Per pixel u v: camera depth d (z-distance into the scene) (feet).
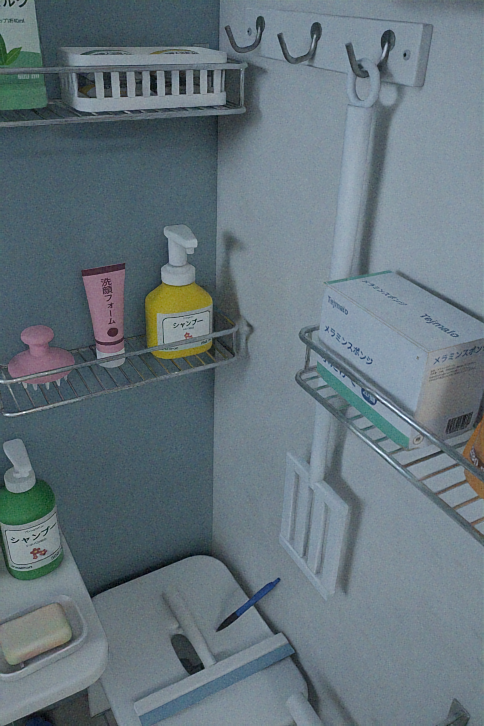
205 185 2.757
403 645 2.315
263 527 3.168
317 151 2.108
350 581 2.544
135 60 2.049
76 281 2.668
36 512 2.715
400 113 1.747
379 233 1.931
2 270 2.494
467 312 1.696
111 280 2.512
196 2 2.390
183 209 2.758
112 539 3.458
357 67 1.653
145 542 3.595
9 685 2.446
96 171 2.497
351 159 1.762
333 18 1.839
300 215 2.278
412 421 1.475
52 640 2.516
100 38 2.285
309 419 2.541
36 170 2.385
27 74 1.960
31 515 2.704
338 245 1.894
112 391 2.522
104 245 2.655
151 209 2.685
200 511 3.702
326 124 2.036
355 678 2.687
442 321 1.579
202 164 2.705
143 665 3.076
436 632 2.126
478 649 1.960
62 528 3.248
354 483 2.360
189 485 3.558
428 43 1.598
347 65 1.832
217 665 3.029
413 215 1.790
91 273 2.464
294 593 3.025
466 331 1.537
